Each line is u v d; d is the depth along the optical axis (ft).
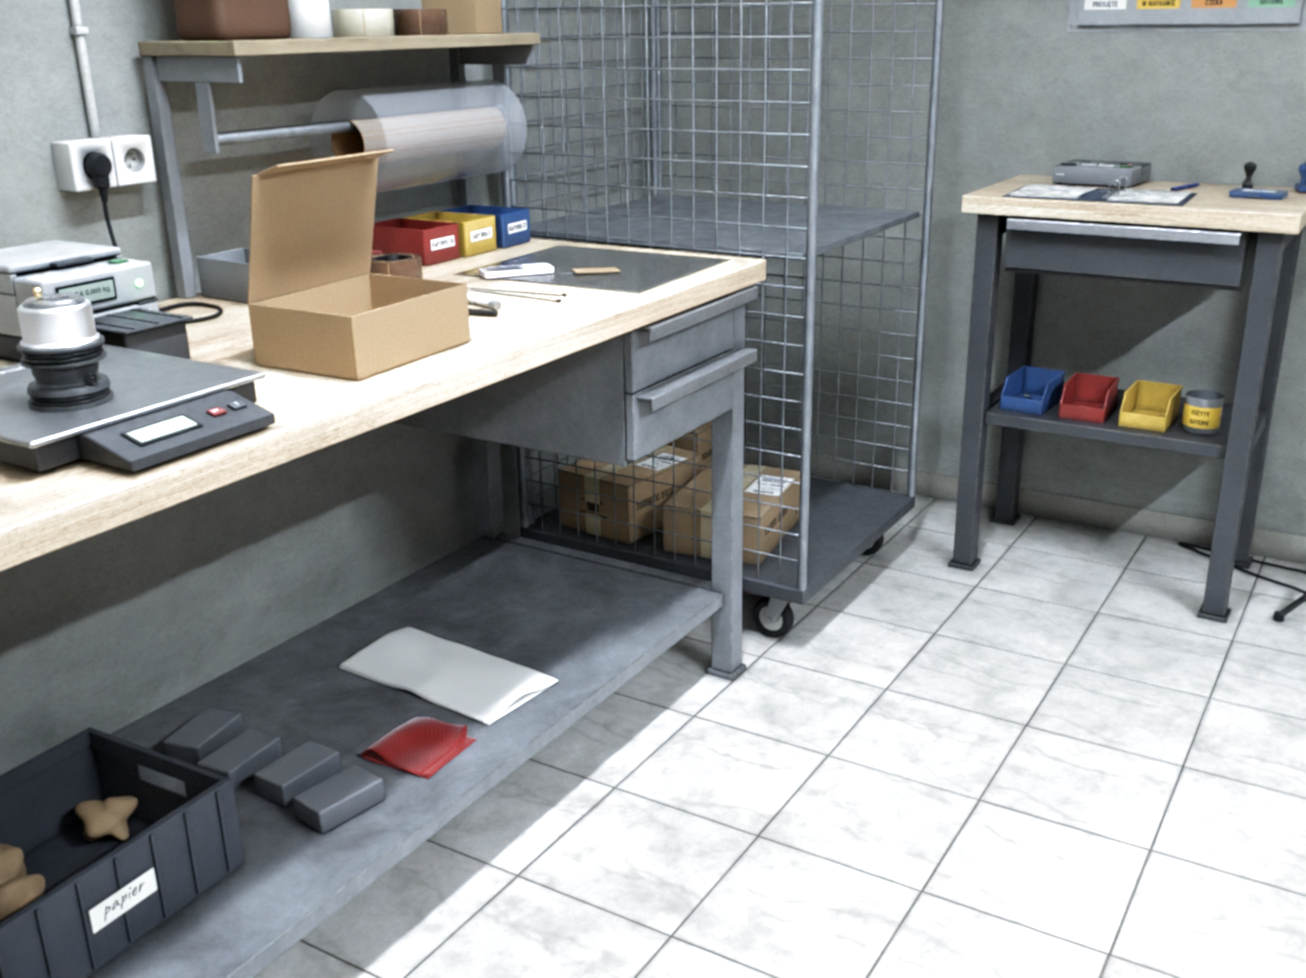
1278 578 10.550
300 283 5.948
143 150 6.842
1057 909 6.691
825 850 7.189
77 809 6.163
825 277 12.304
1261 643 9.472
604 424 7.426
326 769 6.708
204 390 4.908
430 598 8.850
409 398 5.479
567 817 7.518
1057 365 11.402
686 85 11.797
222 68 6.576
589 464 10.327
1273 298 8.941
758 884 6.915
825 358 12.571
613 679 7.749
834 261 12.205
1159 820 7.416
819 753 8.136
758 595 10.368
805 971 6.281
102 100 6.754
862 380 12.437
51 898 5.111
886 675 9.085
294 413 5.099
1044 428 10.147
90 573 7.186
